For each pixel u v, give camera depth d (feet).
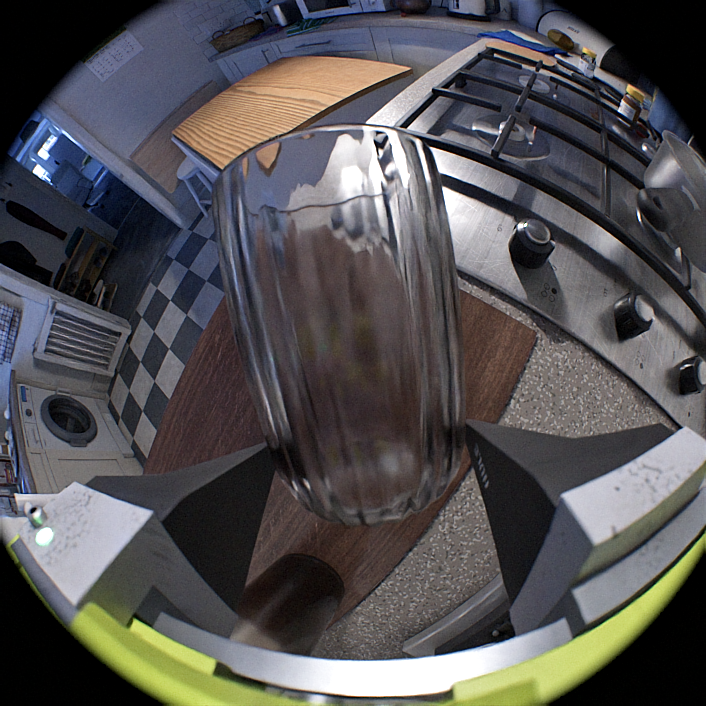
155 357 4.802
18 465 1.630
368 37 2.018
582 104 0.755
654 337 0.534
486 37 1.113
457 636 0.460
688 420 0.425
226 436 0.792
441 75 0.997
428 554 0.607
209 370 0.853
